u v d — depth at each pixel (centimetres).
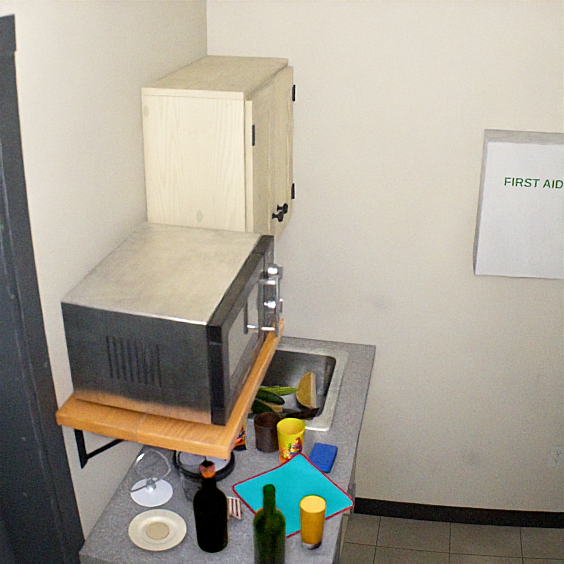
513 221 214.4
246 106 179.7
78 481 153.8
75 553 149.0
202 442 134.7
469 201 231.5
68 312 139.6
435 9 219.4
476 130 225.4
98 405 145.6
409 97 228.0
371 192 238.5
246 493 174.9
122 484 176.8
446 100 225.4
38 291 136.1
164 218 191.5
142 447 193.3
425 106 227.4
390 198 237.5
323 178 241.1
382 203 238.5
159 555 151.8
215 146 183.0
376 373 254.9
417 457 260.4
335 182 240.5
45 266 140.3
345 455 190.8
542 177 209.0
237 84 187.4
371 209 239.9
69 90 147.9
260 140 193.9
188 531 160.5
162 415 140.8
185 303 139.9
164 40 200.7
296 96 236.4
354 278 247.4
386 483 266.8
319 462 184.1
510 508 257.3
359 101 232.0
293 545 156.2
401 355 250.7
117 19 169.2
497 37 216.9
